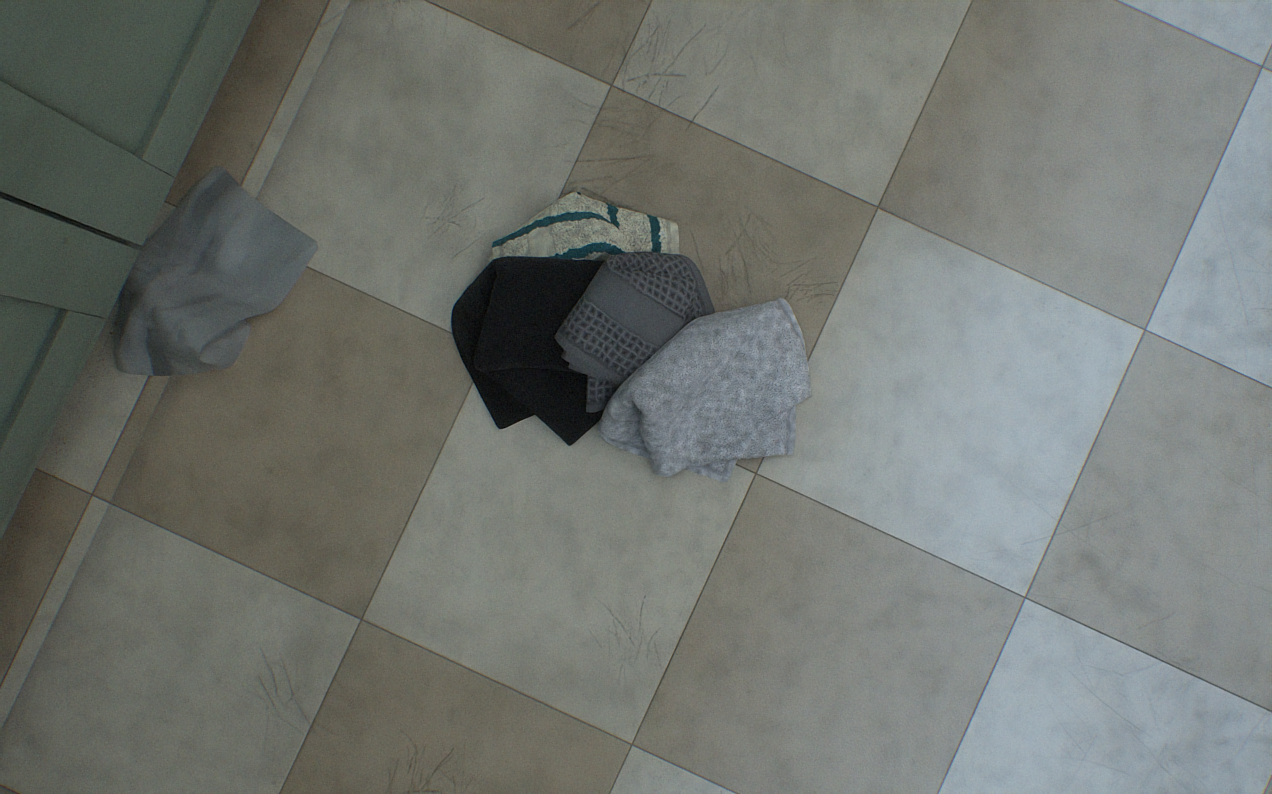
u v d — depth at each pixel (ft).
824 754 3.820
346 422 3.850
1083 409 3.864
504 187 3.880
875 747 3.822
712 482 3.849
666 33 3.901
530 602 3.833
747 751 3.819
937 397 3.863
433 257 3.871
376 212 3.875
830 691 3.827
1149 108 3.900
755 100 3.894
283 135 3.883
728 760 3.818
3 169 2.710
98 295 3.376
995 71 3.902
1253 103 3.902
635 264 3.669
